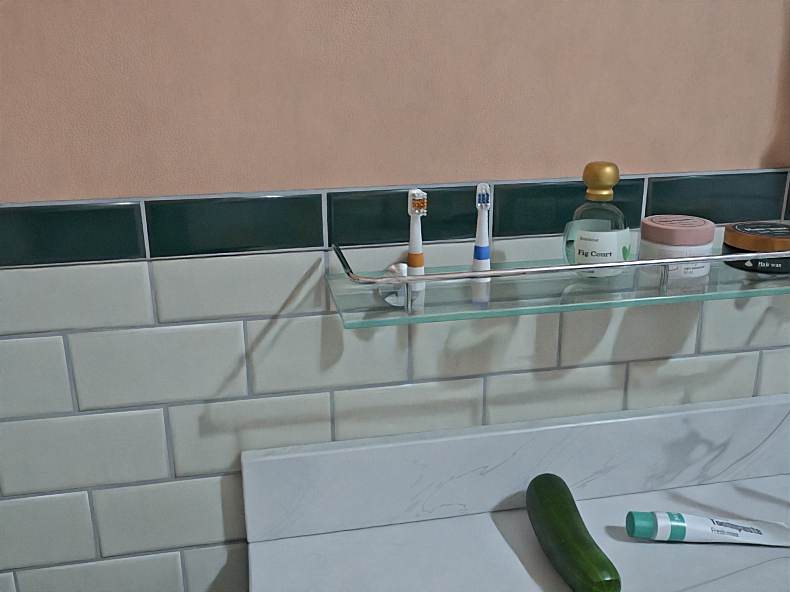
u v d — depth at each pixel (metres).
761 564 0.696
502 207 0.700
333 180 0.675
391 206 0.679
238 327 0.688
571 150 0.710
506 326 0.741
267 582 0.680
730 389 0.816
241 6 0.618
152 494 0.721
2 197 0.626
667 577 0.681
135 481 0.715
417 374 0.738
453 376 0.748
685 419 0.790
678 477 0.811
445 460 0.748
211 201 0.647
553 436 0.765
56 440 0.687
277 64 0.637
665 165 0.734
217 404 0.707
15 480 0.690
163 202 0.640
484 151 0.694
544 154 0.706
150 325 0.674
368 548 0.725
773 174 0.746
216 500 0.736
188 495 0.729
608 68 0.694
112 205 0.632
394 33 0.648
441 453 0.745
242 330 0.691
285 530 0.736
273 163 0.660
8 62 0.597
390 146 0.676
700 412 0.792
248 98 0.640
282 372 0.709
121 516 0.721
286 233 0.668
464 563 0.702
